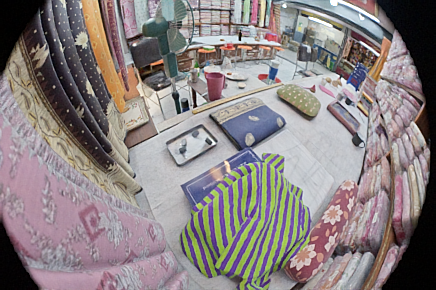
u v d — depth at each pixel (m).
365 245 0.138
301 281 0.196
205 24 2.505
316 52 1.527
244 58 2.574
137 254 0.166
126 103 0.855
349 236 0.240
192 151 0.587
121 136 0.469
